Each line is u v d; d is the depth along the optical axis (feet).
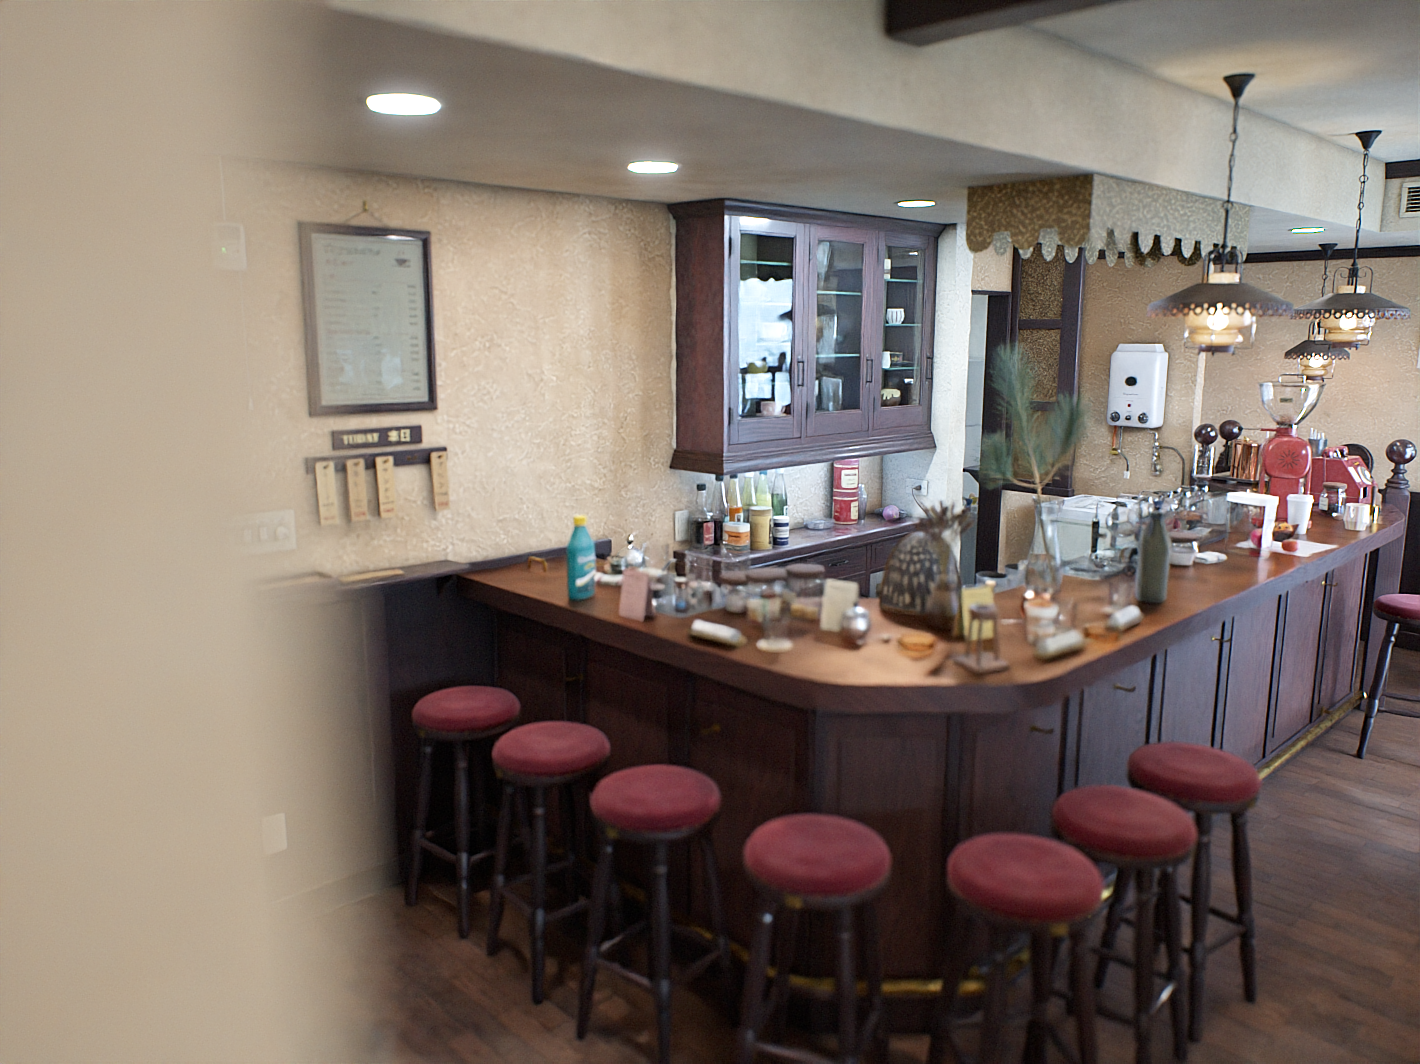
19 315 0.536
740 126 8.168
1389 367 20.197
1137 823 8.239
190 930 0.637
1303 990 9.939
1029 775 9.750
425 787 11.104
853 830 8.127
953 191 12.005
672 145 9.016
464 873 10.695
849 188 11.758
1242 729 13.645
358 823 11.387
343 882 11.330
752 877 7.811
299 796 0.674
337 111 7.619
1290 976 10.154
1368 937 10.807
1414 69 10.753
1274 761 13.412
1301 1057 9.024
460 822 10.667
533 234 11.973
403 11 5.360
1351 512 14.375
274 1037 0.684
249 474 0.626
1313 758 15.318
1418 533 20.186
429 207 11.043
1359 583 16.531
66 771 0.579
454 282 11.369
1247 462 18.595
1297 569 12.132
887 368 15.501
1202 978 9.166
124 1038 0.619
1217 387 22.474
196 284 0.592
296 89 6.919
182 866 0.629
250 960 0.666
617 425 13.183
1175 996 8.834
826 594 9.634
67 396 0.556
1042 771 9.920
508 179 11.076
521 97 7.152
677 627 9.669
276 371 0.629
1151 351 19.731
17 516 0.547
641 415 13.429
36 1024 0.585
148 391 0.582
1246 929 9.610
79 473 0.564
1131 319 20.266
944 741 8.859
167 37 0.566
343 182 10.382
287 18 5.336
